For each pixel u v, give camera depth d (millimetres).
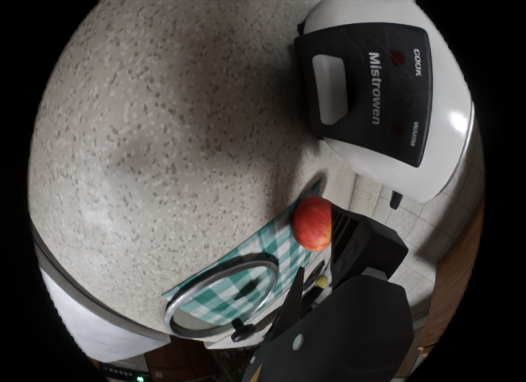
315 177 194
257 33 74
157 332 109
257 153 117
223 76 77
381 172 86
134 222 69
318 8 53
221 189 107
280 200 158
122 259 66
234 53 74
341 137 79
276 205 156
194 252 109
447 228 109
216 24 56
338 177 263
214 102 81
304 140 150
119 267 64
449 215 104
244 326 130
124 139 53
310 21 66
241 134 102
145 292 84
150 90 53
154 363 447
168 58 51
